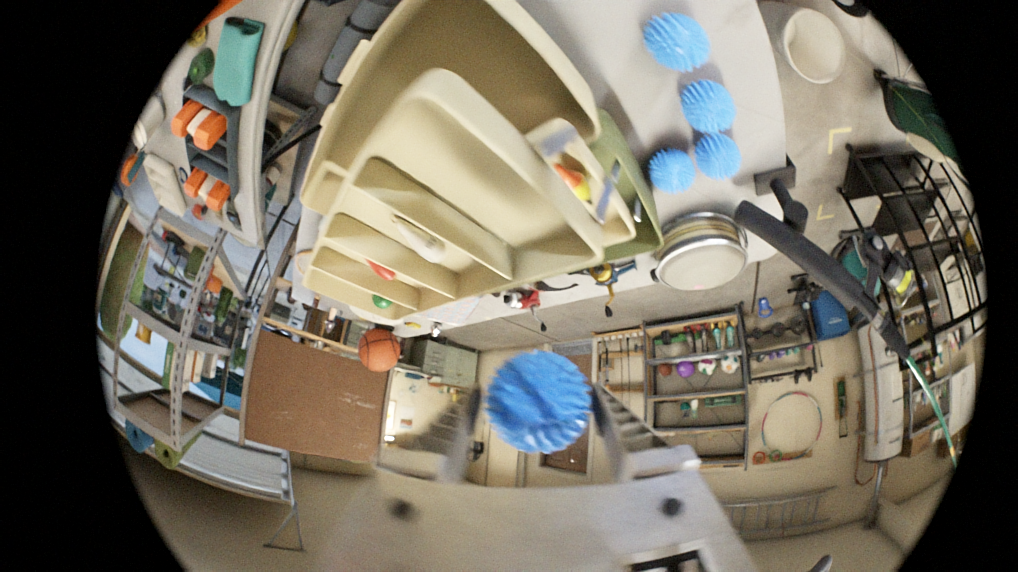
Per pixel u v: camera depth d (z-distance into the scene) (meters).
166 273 0.818
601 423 0.124
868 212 0.785
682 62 0.149
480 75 0.205
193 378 0.421
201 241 0.369
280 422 0.873
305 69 0.505
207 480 0.557
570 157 0.217
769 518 1.569
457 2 0.120
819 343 1.914
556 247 0.205
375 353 1.155
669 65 0.161
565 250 0.198
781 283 1.876
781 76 0.460
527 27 0.124
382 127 0.084
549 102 0.241
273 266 2.254
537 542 0.050
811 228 1.157
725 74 0.173
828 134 0.559
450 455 0.092
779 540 1.293
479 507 0.061
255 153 0.259
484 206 0.177
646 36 0.151
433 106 0.103
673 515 0.054
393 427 4.040
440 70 0.078
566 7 0.143
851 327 1.561
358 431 1.227
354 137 0.258
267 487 1.109
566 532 0.053
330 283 0.289
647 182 0.362
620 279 0.663
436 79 0.075
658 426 2.863
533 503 0.063
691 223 0.397
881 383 0.992
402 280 0.300
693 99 0.189
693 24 0.116
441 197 0.169
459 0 0.118
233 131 0.165
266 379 0.868
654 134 0.281
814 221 1.092
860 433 1.154
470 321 1.096
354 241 0.187
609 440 0.114
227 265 0.569
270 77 0.144
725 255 0.375
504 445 4.262
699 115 0.199
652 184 0.364
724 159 0.238
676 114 0.245
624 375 3.427
